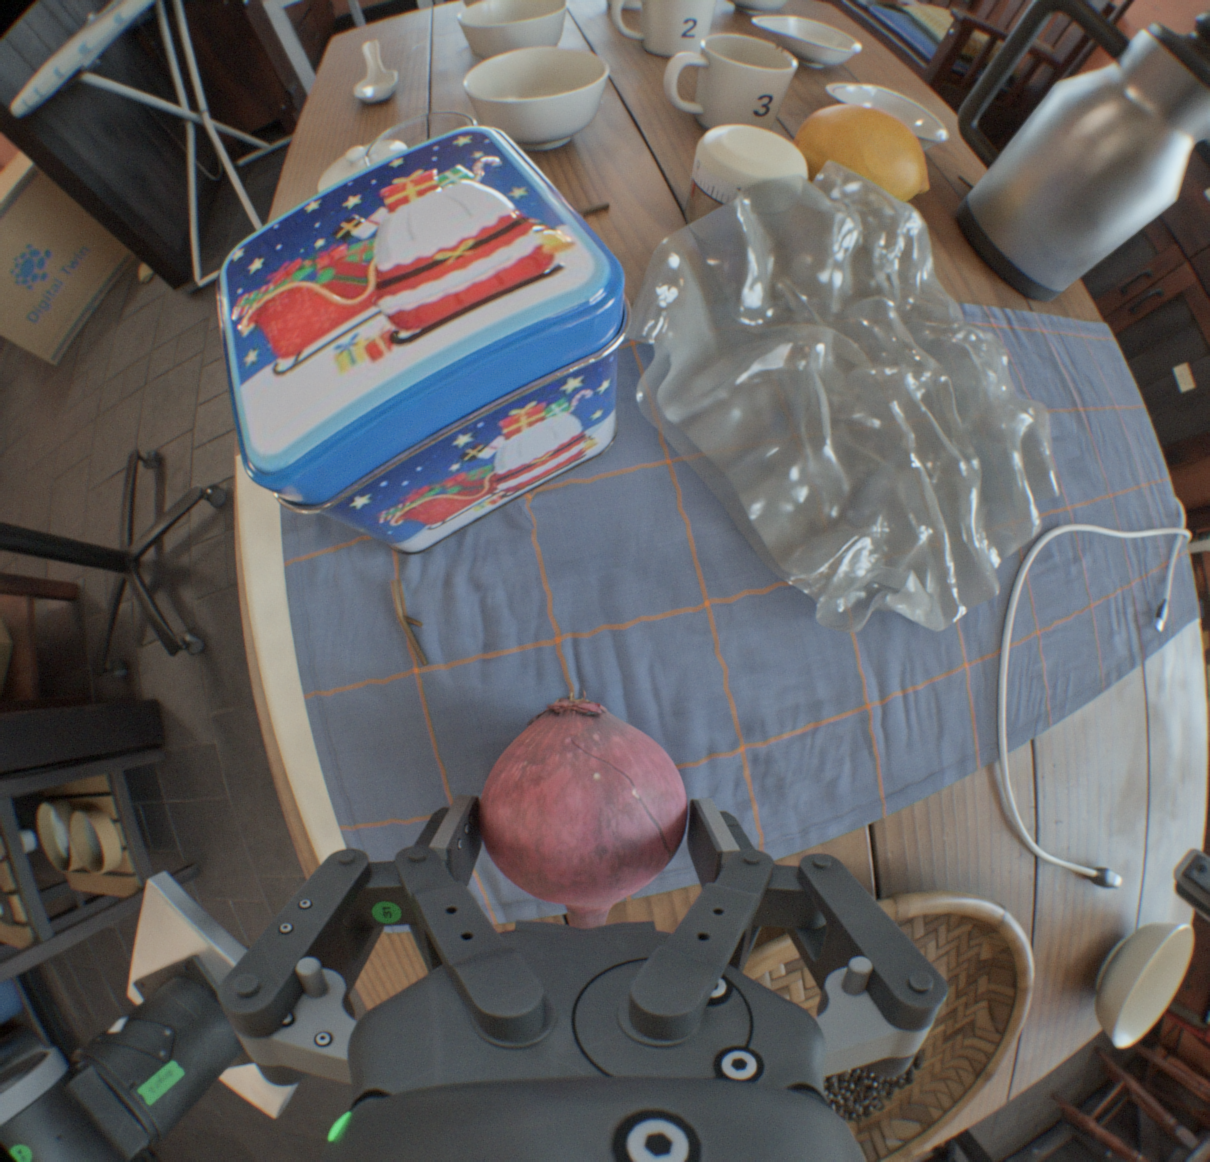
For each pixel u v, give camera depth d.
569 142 0.235
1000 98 0.859
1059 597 0.215
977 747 0.203
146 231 0.750
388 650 0.194
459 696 0.194
